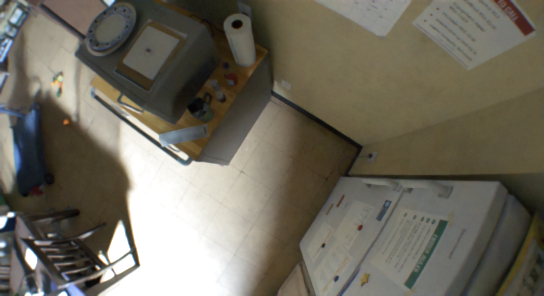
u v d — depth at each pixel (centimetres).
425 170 81.5
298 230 189.3
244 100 122.7
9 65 205.7
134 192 191.7
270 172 193.1
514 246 37.9
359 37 74.2
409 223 67.0
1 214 112.5
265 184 192.4
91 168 193.3
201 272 186.2
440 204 57.5
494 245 38.1
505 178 43.5
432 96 76.8
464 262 38.4
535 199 38.5
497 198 39.3
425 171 81.2
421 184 63.7
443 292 38.5
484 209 40.5
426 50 59.6
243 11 97.7
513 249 37.9
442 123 85.3
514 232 38.2
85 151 194.7
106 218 189.5
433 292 41.2
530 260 33.0
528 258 33.3
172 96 87.5
